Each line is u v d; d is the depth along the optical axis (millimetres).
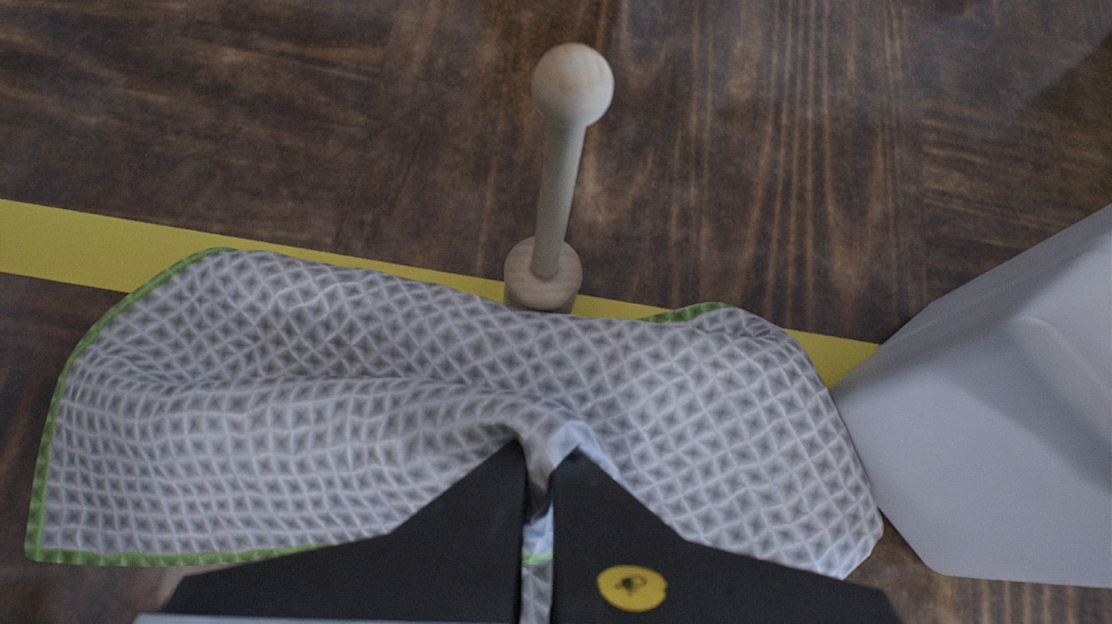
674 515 174
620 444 173
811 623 75
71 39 220
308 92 221
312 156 214
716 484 170
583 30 237
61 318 193
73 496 175
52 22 221
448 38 232
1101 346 115
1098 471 118
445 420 136
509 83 228
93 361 183
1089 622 191
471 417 132
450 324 175
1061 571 142
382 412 146
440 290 184
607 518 97
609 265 212
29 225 200
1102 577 132
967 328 140
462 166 218
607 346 171
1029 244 227
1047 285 124
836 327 212
